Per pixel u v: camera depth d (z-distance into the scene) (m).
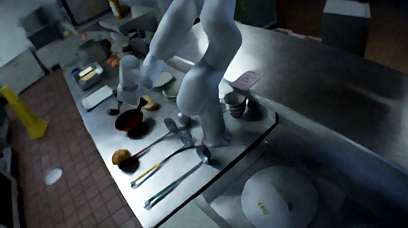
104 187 2.044
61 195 2.077
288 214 0.626
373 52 2.575
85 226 1.761
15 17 4.309
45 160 2.556
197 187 0.819
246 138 0.932
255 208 0.671
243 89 0.757
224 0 0.522
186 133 0.934
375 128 0.512
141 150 1.006
